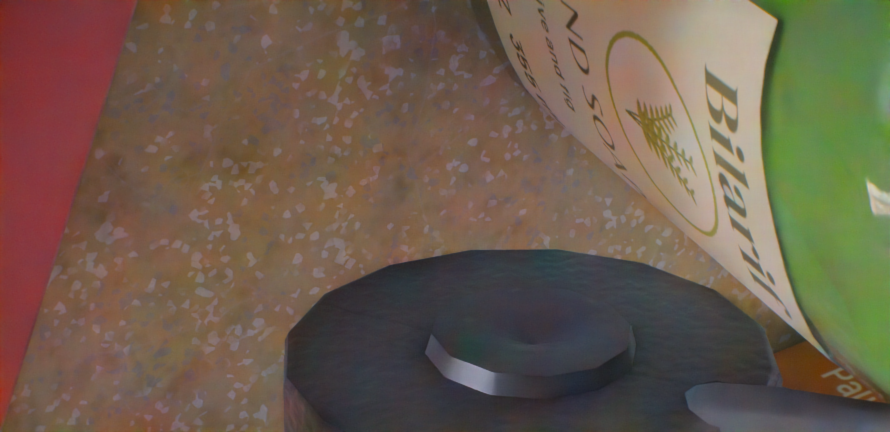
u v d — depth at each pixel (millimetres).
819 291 311
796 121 294
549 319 55
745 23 299
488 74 403
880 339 302
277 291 405
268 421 418
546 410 52
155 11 369
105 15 267
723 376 53
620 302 57
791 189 302
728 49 303
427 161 406
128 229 386
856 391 451
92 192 380
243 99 384
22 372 391
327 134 394
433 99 401
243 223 396
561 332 55
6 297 286
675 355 54
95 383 398
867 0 370
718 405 52
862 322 303
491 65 402
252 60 381
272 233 399
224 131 385
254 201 394
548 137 415
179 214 389
